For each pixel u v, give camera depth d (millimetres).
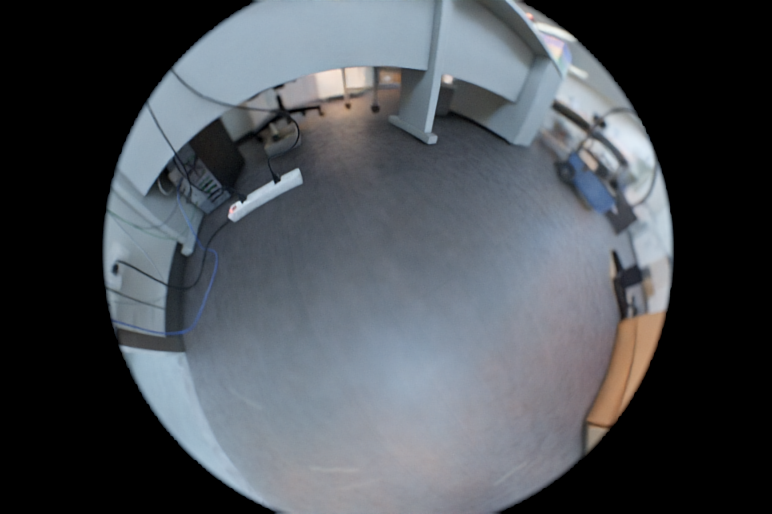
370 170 431
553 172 637
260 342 210
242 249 304
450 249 312
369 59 204
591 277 266
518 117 498
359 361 214
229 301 239
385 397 184
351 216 347
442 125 698
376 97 673
